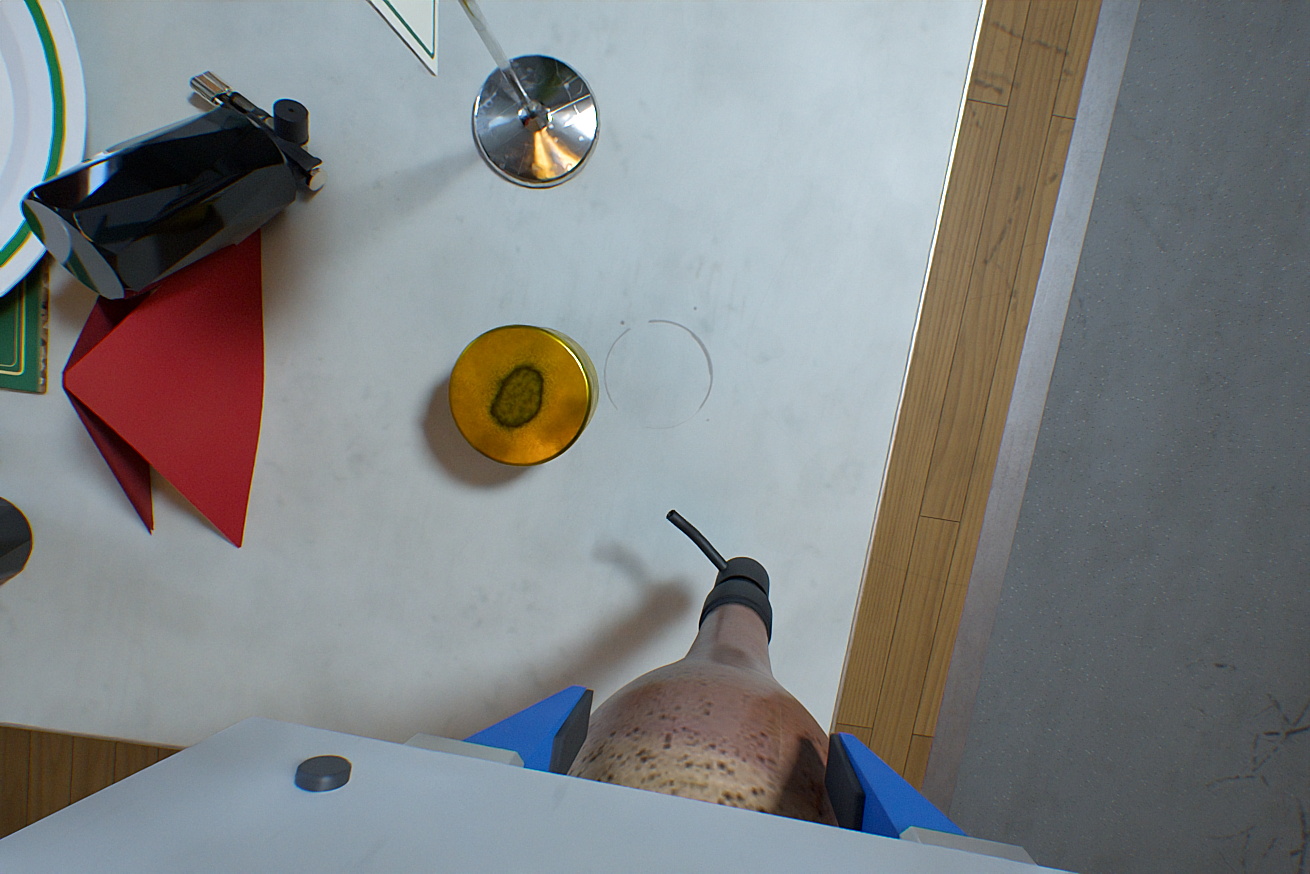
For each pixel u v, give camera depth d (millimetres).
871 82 380
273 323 392
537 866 71
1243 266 1133
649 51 376
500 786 86
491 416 350
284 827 71
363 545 411
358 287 390
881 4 375
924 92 382
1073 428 1166
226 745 86
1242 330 1148
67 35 344
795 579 419
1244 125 1102
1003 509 1180
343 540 410
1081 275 1130
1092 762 1252
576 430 352
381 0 171
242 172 328
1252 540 1200
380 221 385
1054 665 1225
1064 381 1154
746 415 405
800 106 381
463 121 379
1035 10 1072
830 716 432
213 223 321
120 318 355
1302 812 1275
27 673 418
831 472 410
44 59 349
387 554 412
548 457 354
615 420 404
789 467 409
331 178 382
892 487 1174
